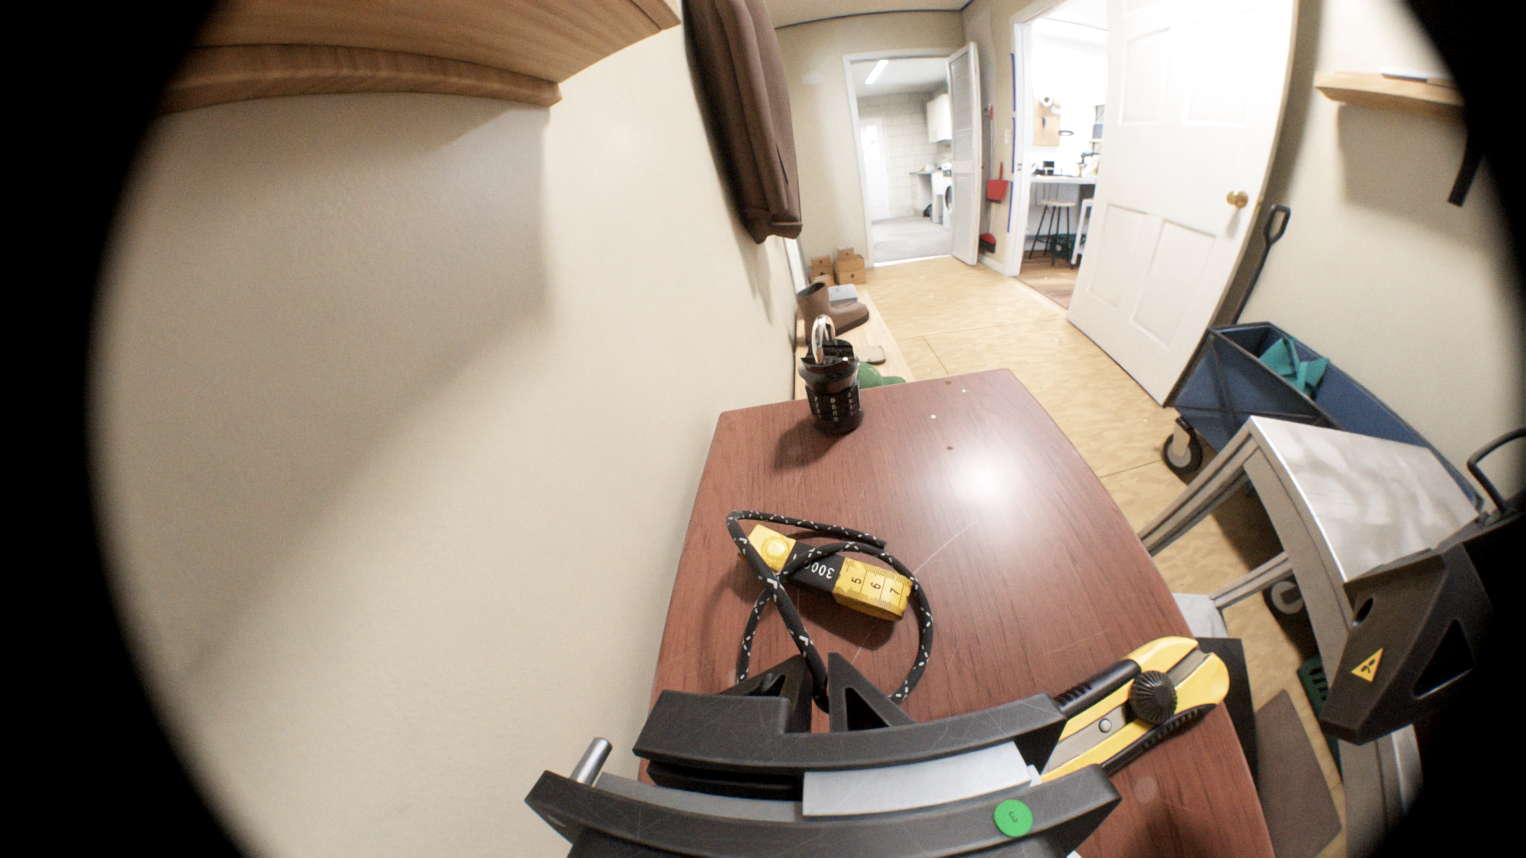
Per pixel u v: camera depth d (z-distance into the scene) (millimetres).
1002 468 191
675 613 160
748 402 471
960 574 148
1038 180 1951
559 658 98
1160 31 396
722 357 385
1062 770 60
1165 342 950
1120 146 878
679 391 264
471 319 89
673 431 244
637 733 120
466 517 79
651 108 235
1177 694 60
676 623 155
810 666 82
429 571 60
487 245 94
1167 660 72
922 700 107
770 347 712
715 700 53
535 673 84
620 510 166
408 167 53
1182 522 300
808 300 969
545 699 83
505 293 105
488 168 88
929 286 2463
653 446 213
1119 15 499
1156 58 483
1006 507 170
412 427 65
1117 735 61
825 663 129
